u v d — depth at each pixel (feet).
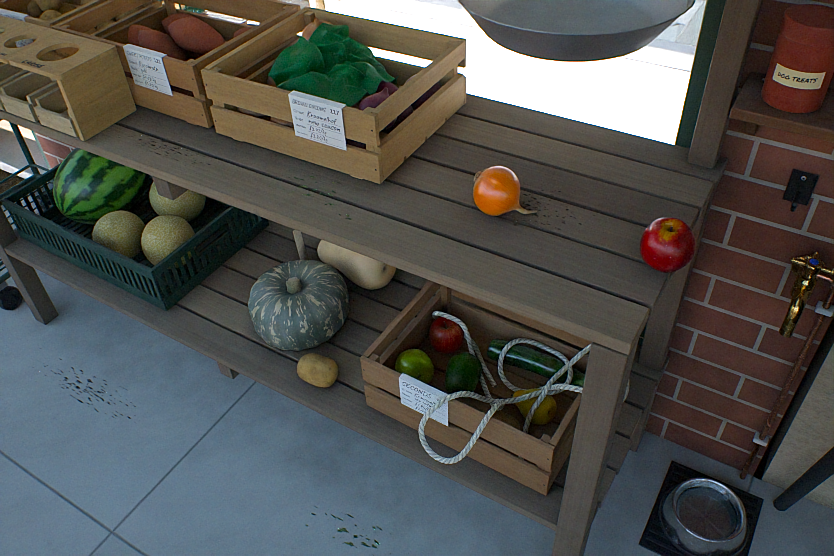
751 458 5.126
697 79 3.763
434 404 4.127
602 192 3.675
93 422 5.981
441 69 3.969
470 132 4.165
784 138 3.690
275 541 5.121
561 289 3.157
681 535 4.878
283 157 4.057
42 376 6.387
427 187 3.776
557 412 4.609
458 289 3.267
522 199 3.660
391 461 5.577
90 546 5.145
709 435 5.308
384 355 4.709
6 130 9.755
